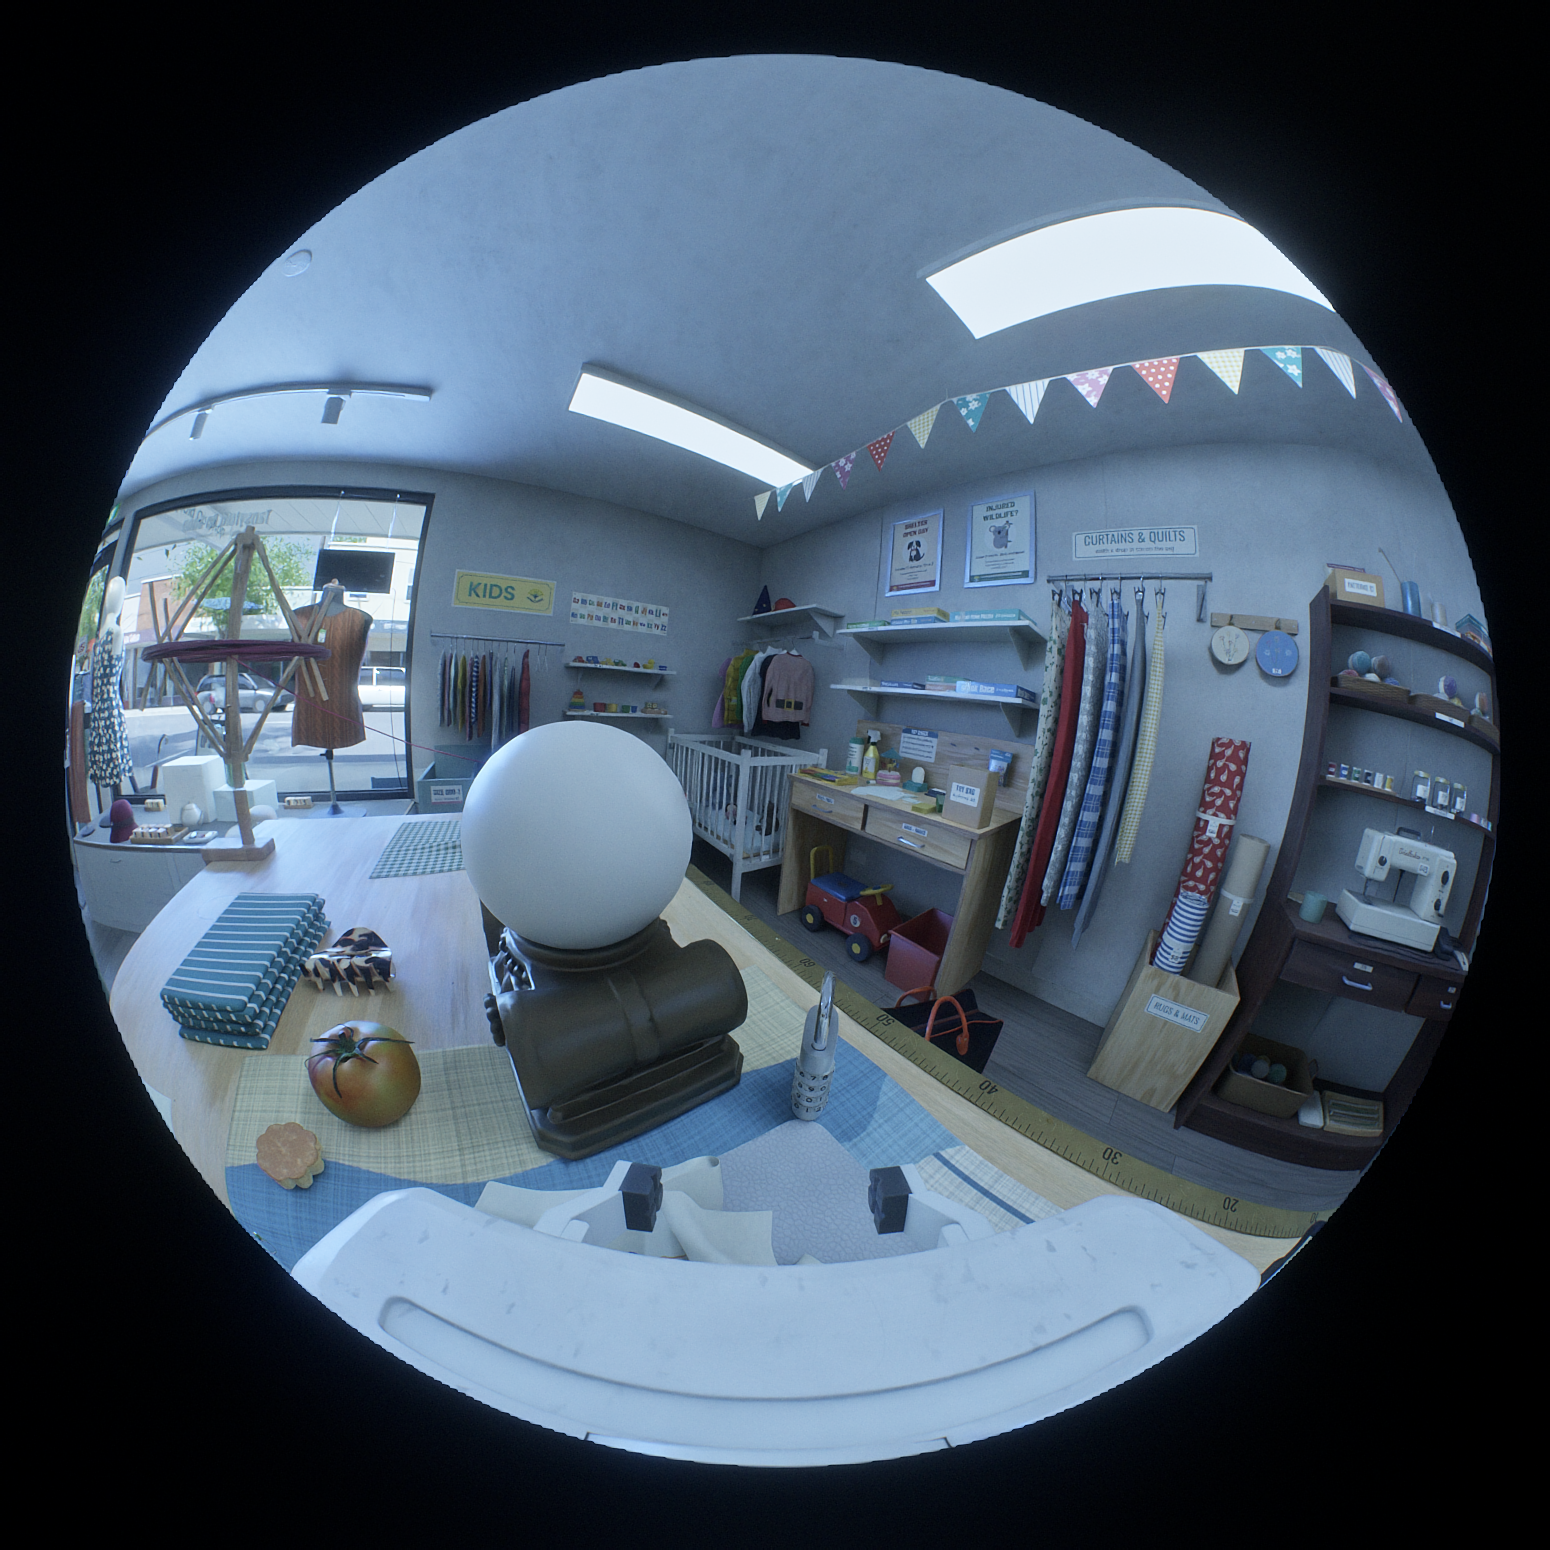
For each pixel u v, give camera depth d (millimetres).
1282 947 548
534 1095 136
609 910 188
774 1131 184
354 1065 112
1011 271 486
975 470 1513
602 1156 152
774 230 501
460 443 1321
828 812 1745
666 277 649
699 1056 213
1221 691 928
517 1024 148
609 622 2360
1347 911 444
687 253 569
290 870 304
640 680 2575
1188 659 1011
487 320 666
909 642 1975
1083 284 438
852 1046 262
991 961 1609
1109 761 1080
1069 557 1316
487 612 1894
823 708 2484
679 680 2753
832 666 2414
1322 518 513
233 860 259
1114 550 1166
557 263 526
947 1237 58
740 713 2553
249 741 278
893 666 2061
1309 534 575
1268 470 628
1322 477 456
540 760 186
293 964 174
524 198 272
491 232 344
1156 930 1071
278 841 350
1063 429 1066
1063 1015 1287
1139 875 1158
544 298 645
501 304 619
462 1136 134
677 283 675
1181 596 1002
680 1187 115
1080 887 1144
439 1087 158
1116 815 934
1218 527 844
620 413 1269
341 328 399
